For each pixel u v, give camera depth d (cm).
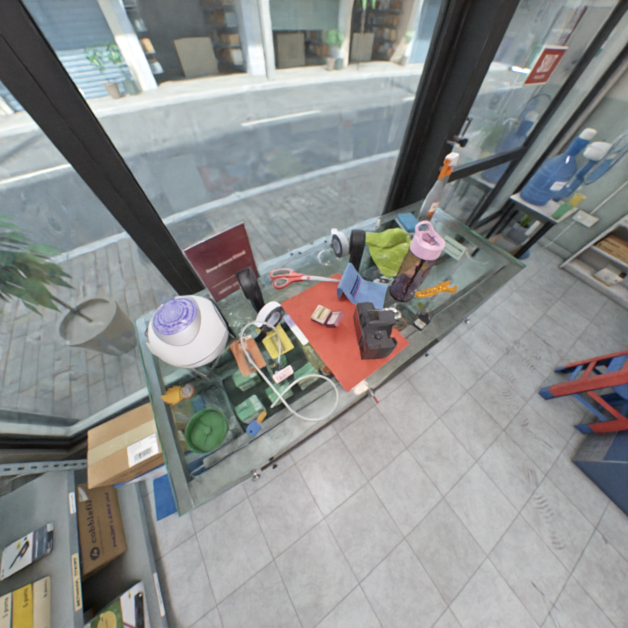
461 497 108.3
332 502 107.6
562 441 122.1
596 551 95.2
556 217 143.2
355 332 55.2
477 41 58.7
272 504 106.8
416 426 127.7
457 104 70.6
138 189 49.3
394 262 66.7
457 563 94.3
